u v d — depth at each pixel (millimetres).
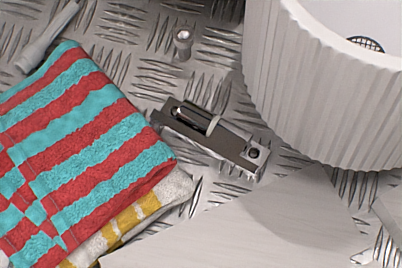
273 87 592
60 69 677
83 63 674
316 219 651
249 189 667
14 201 638
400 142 584
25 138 651
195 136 654
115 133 649
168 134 685
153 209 634
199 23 724
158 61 710
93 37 720
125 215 635
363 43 678
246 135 651
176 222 657
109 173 637
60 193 634
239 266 630
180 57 705
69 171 641
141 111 693
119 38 719
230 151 648
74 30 722
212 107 694
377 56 476
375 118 542
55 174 640
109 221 637
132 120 650
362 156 607
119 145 645
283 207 653
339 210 656
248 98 697
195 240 635
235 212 648
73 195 633
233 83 702
